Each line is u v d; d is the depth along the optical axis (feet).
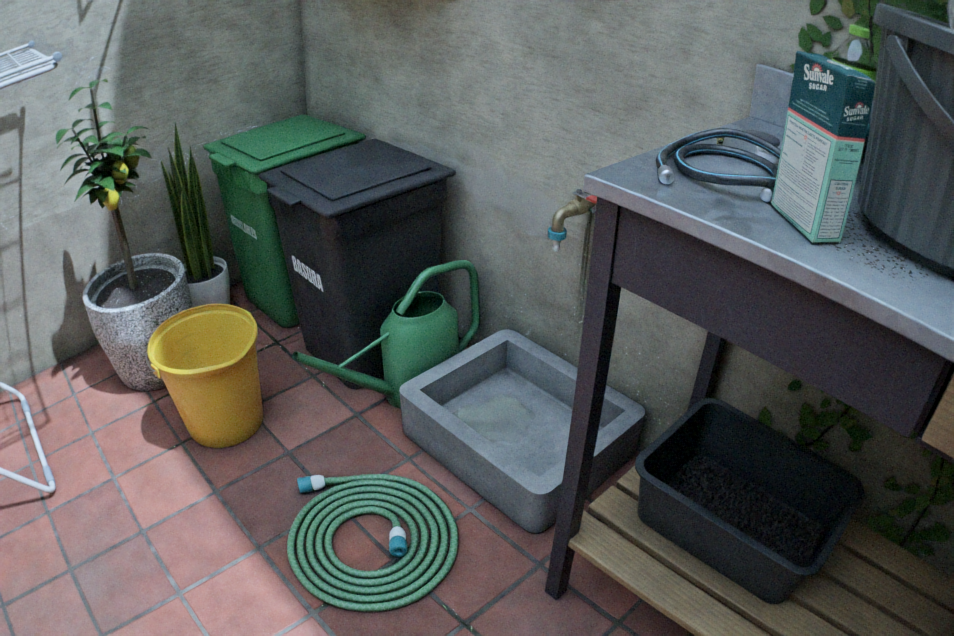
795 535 3.351
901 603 2.891
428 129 5.242
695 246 2.170
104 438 4.797
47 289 5.239
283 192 4.643
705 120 3.431
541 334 5.226
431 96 5.050
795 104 1.898
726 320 2.189
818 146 1.811
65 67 4.503
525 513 4.169
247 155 5.330
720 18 3.076
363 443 4.930
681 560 3.311
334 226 4.455
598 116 3.974
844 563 3.186
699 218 2.050
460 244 5.537
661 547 3.392
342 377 4.730
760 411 3.916
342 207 4.401
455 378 5.073
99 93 4.861
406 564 3.991
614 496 3.714
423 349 4.946
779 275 1.962
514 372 5.444
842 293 1.748
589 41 3.769
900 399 1.761
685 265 2.233
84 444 4.716
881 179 1.881
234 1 5.389
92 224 5.356
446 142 5.145
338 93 6.001
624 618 3.674
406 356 4.946
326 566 3.921
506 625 3.652
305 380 5.531
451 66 4.744
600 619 3.676
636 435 4.665
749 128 2.963
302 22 5.989
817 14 2.664
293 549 4.020
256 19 5.648
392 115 5.519
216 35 5.436
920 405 1.708
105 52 4.721
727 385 4.047
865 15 2.465
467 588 3.878
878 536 3.317
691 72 3.361
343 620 3.640
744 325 2.139
